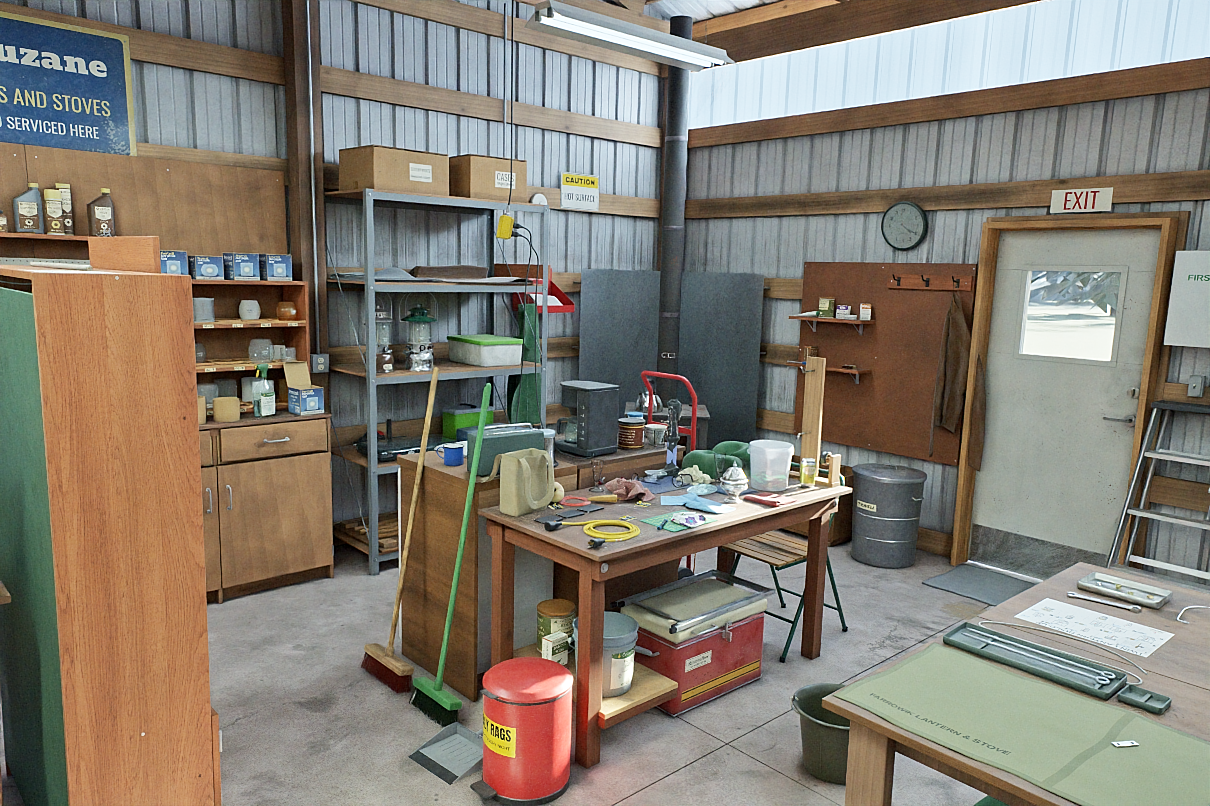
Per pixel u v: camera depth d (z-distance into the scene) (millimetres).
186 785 2363
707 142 6602
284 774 2985
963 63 5180
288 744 3167
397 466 4881
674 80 5918
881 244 5661
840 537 5643
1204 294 4246
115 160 4288
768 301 6358
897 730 1699
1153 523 4675
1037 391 5002
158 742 2298
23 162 4048
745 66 6332
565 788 2916
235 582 4442
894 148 5540
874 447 5758
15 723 2725
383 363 4837
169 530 2241
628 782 2985
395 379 4798
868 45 5614
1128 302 4629
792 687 3697
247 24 4659
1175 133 4440
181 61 4436
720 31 6202
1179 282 4316
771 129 6166
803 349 6099
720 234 6634
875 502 5194
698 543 3243
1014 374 5088
